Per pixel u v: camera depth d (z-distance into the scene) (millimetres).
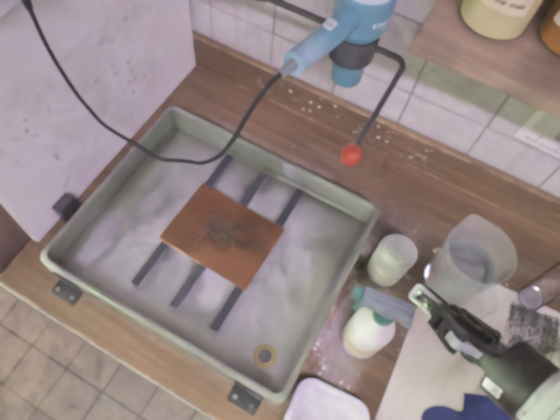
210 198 965
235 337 860
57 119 810
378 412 818
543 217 984
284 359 847
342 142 1084
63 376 1656
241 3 966
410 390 838
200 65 1160
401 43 852
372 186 1033
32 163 805
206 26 1071
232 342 856
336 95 1036
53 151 840
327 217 987
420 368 857
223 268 896
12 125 724
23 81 702
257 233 934
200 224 936
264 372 835
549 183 931
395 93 949
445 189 1040
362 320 754
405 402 828
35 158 806
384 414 817
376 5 648
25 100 724
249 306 889
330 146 1077
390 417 815
